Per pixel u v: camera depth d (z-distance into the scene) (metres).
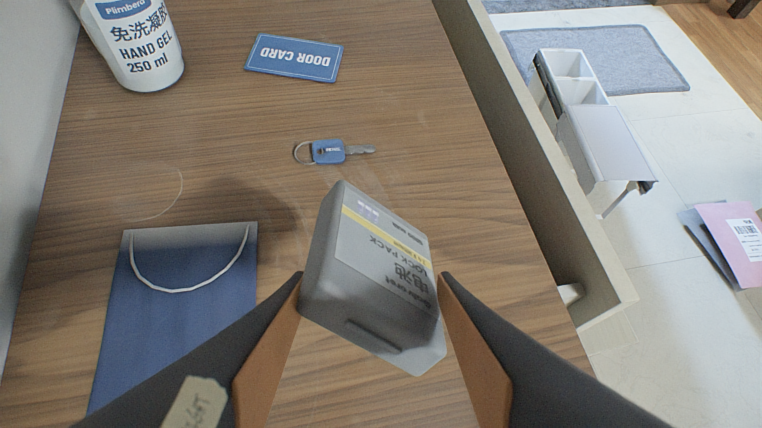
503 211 0.335
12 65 0.319
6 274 0.283
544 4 2.093
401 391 0.261
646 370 1.202
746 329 1.289
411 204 0.332
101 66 0.382
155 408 0.066
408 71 0.410
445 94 0.398
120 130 0.347
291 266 0.297
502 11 2.036
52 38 0.381
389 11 0.457
